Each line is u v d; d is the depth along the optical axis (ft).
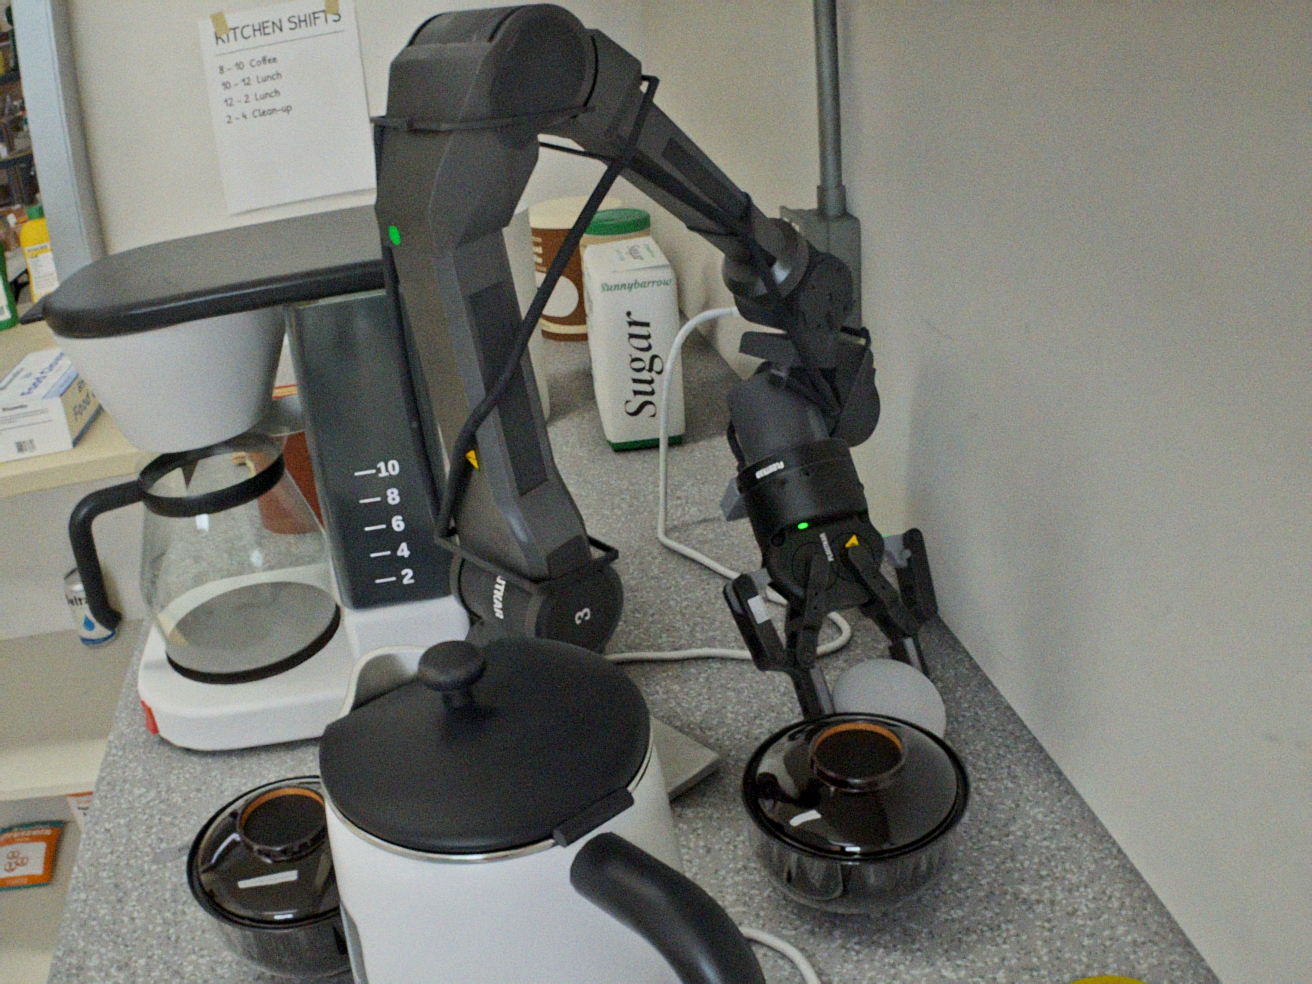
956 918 1.840
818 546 2.295
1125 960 1.694
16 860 5.547
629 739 1.234
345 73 4.634
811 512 2.227
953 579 2.585
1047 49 1.759
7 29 37.920
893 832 1.708
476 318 1.714
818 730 1.921
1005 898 1.866
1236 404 1.461
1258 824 1.504
